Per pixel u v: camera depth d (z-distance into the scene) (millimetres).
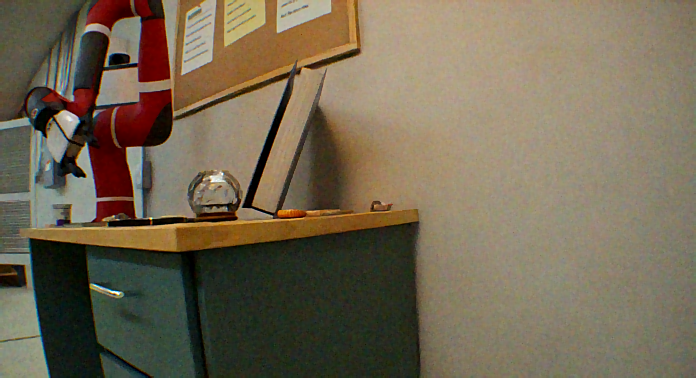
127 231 477
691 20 573
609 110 682
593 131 701
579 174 716
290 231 556
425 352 887
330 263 645
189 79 1431
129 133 1114
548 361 728
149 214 1604
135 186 1691
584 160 711
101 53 975
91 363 1146
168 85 1141
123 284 536
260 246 525
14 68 3191
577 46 715
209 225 444
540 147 762
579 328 698
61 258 1127
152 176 1593
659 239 620
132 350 528
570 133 727
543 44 756
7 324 2132
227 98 1307
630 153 658
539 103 763
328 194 1054
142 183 1560
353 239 706
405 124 935
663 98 618
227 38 1306
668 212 612
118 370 571
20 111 4402
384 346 755
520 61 785
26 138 3200
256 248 519
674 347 581
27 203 3141
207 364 439
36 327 2182
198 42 1410
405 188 931
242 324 481
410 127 928
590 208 702
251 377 478
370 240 751
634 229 650
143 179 1565
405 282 849
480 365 811
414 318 870
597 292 684
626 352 638
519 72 786
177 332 445
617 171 673
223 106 1317
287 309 552
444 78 882
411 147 925
